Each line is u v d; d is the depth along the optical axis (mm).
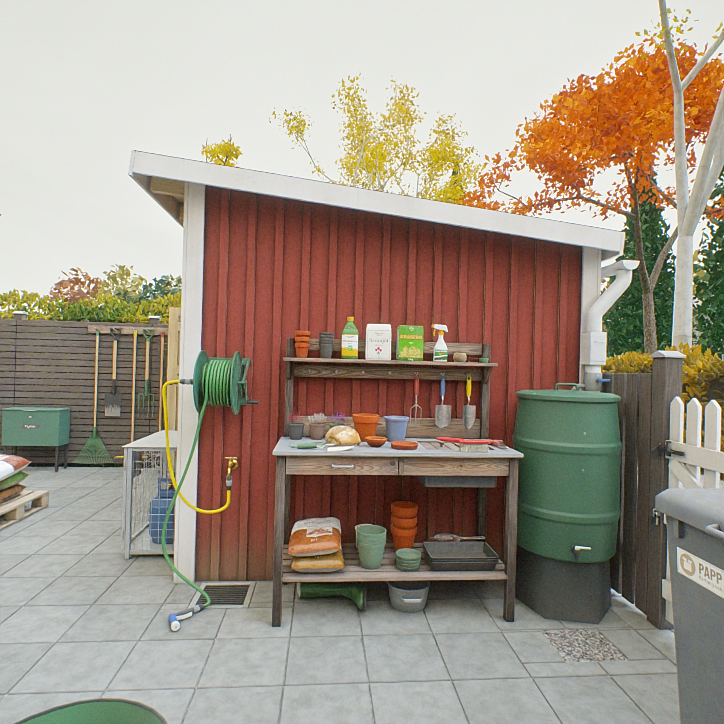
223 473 2925
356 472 2445
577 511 2487
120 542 3464
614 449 2528
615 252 2984
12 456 4031
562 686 2012
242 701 1872
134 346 5821
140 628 2362
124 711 1187
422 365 3034
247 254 2920
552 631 2446
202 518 2914
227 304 2930
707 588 1118
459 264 3057
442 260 3047
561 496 2511
